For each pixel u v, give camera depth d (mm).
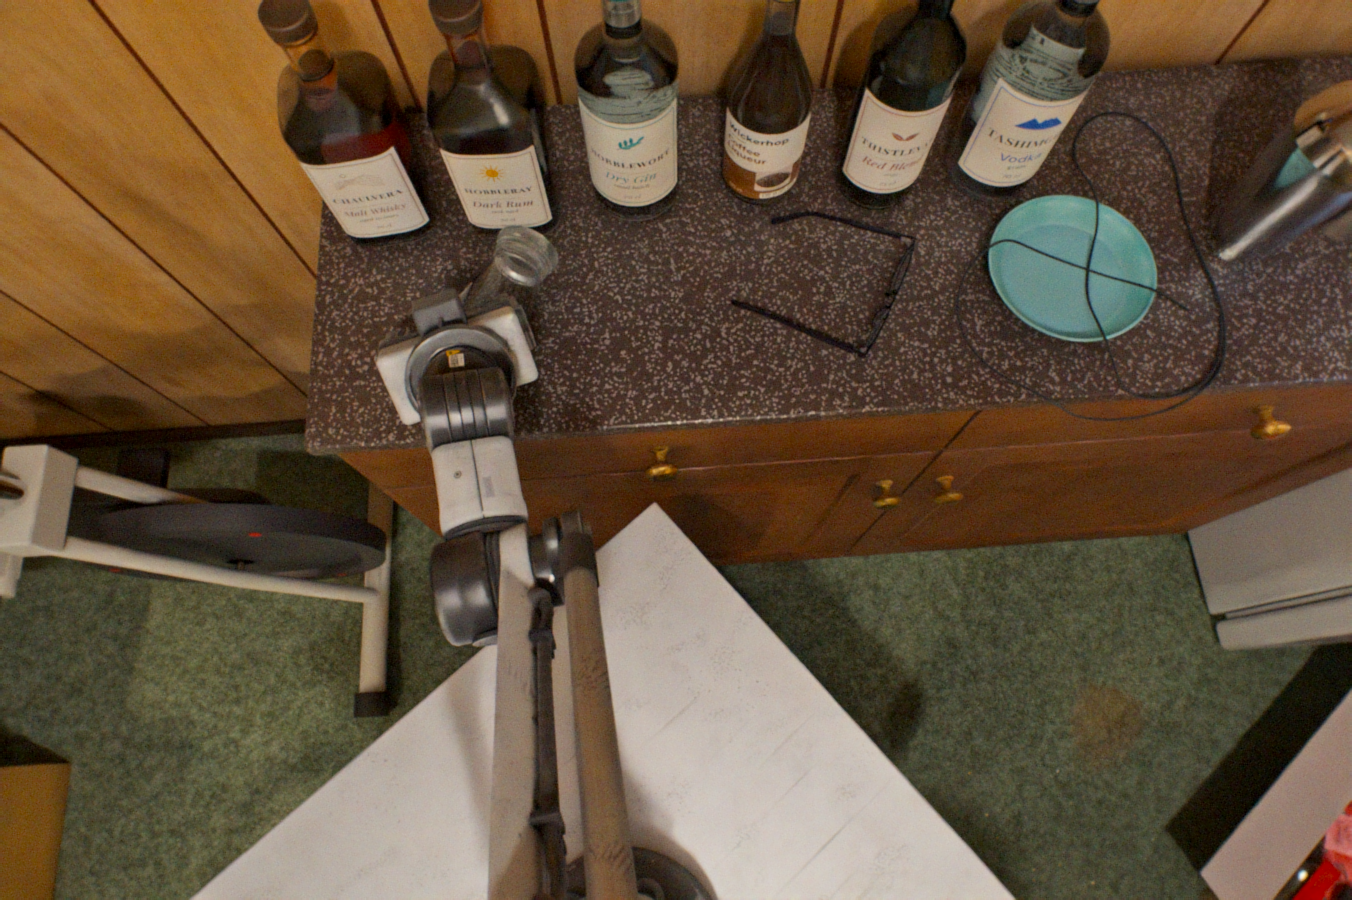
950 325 793
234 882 669
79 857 1487
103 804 1514
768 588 1628
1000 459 1012
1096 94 876
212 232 1072
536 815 311
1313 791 1333
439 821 682
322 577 1524
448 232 829
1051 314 790
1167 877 1465
